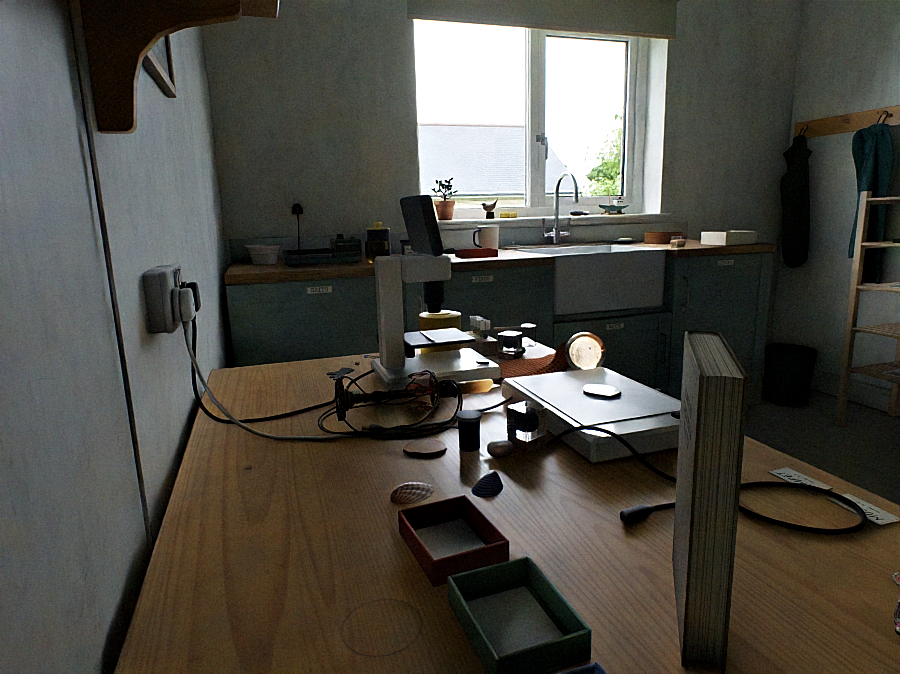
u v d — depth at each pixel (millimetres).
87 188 547
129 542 578
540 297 2367
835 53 3086
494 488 679
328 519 630
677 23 3026
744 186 3355
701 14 3061
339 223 2666
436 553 554
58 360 432
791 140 3384
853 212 3069
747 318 2742
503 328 1403
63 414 432
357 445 830
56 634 383
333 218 2653
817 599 482
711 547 398
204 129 1985
